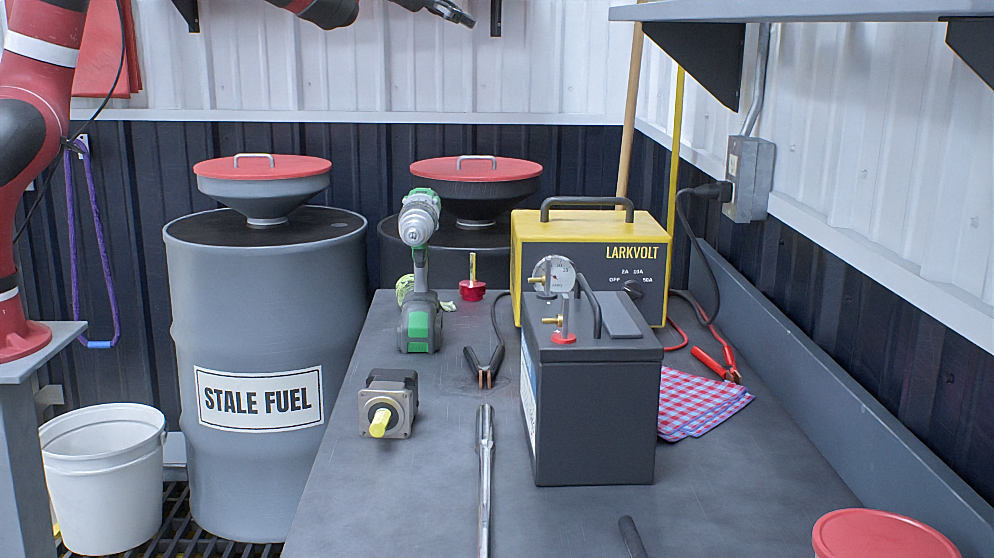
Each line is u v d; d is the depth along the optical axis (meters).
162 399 2.550
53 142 1.315
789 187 1.232
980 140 0.770
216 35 2.268
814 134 1.143
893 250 0.928
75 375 2.517
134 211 2.376
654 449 0.929
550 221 1.441
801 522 0.873
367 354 1.300
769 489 0.935
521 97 2.337
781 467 0.982
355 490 0.922
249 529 2.064
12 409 1.358
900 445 0.827
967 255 0.789
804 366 1.066
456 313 1.490
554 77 2.306
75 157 2.345
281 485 2.036
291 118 2.313
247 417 1.979
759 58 1.322
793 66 1.204
